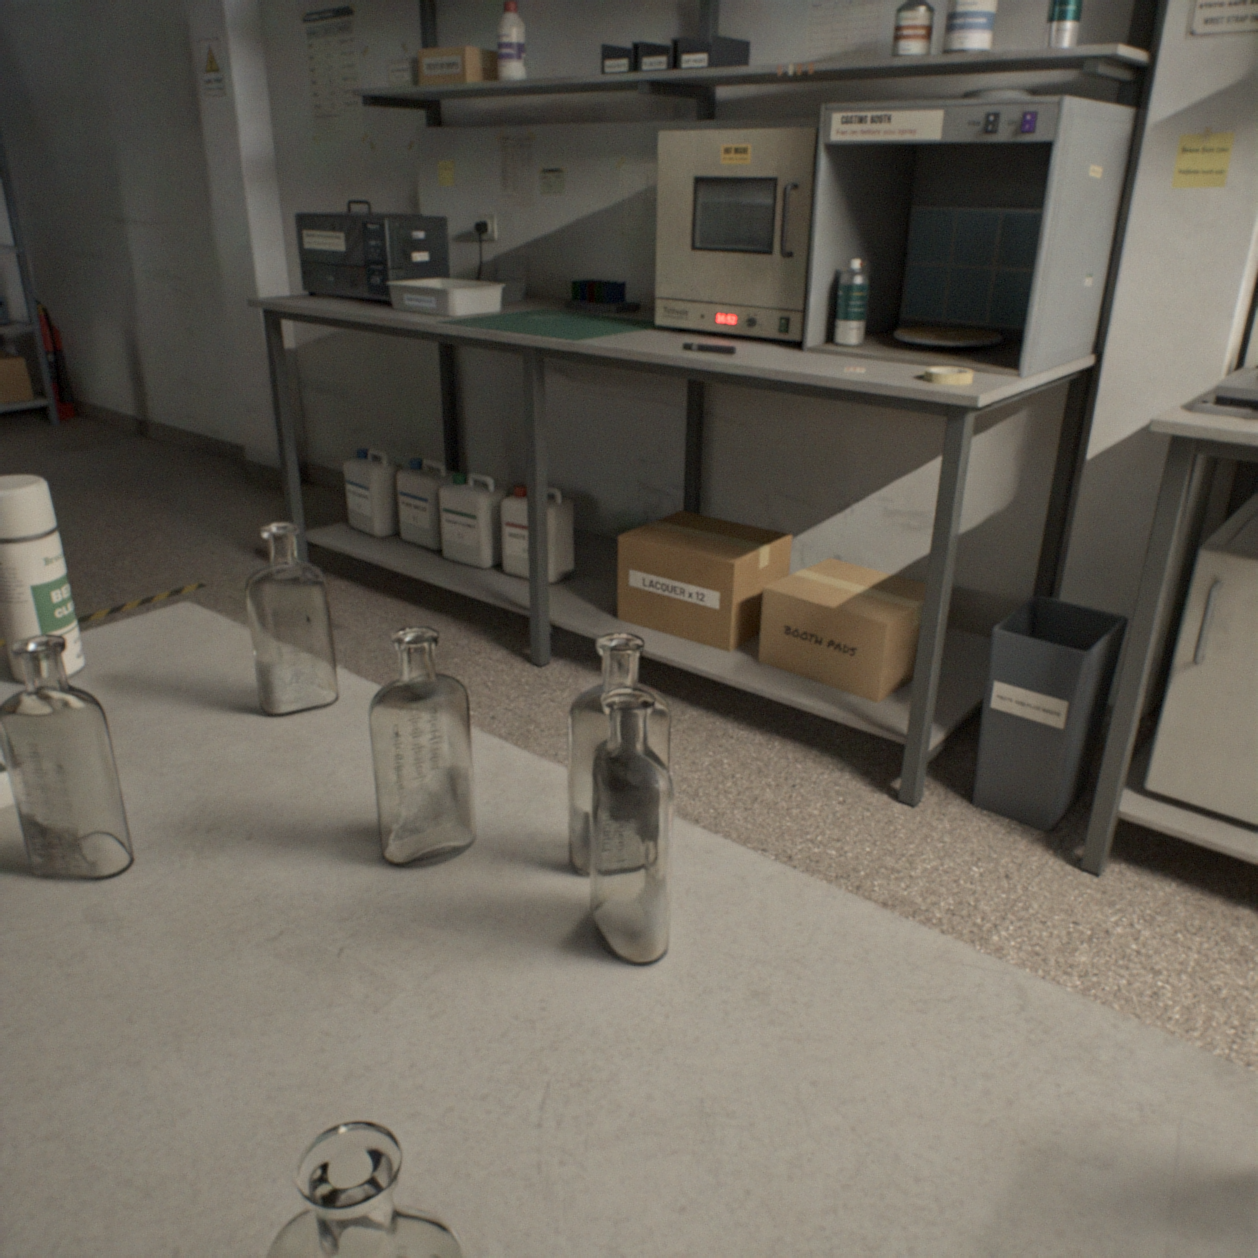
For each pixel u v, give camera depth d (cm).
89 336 560.7
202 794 89.1
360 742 97.5
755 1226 52.9
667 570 277.6
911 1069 62.4
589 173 319.6
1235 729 196.0
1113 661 223.9
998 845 220.1
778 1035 64.8
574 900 76.6
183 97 447.9
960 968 70.4
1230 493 243.6
